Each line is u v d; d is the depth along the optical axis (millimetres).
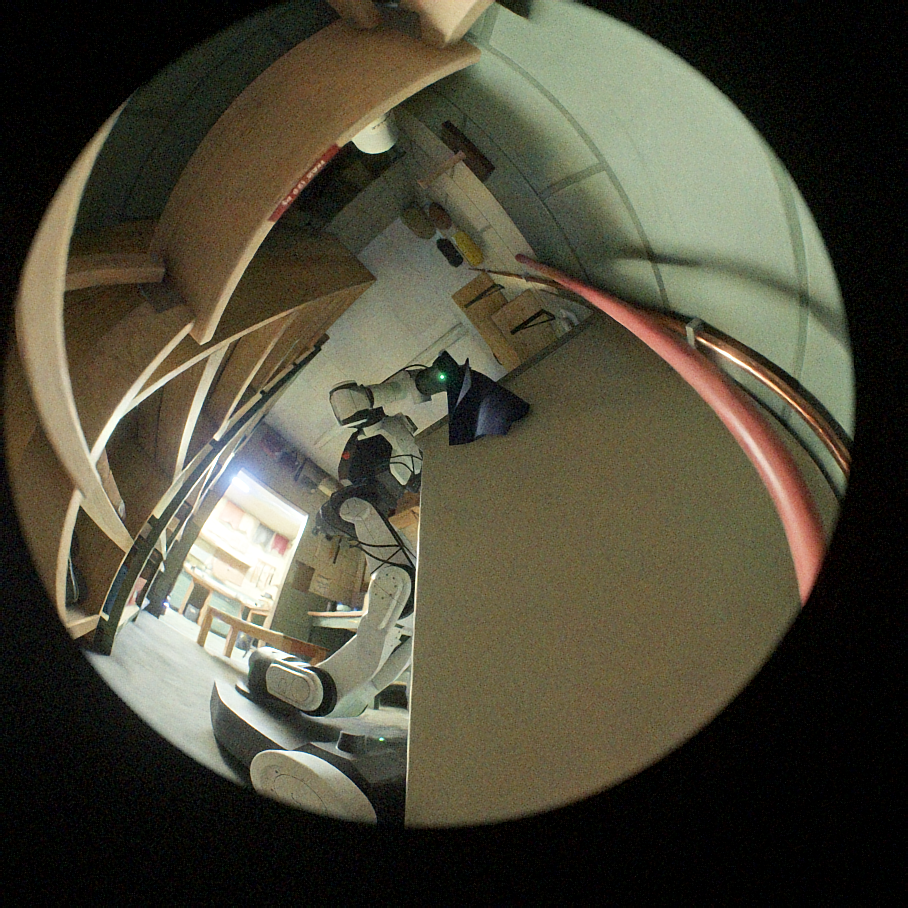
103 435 76
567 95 102
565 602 176
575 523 233
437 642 219
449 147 410
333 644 1927
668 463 191
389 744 163
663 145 73
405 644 422
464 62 79
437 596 275
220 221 147
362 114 110
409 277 2220
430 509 416
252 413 1029
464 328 2432
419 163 757
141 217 190
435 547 345
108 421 81
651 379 270
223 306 206
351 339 2551
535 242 539
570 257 434
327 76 79
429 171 759
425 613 263
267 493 4070
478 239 1058
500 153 321
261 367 1012
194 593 2451
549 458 324
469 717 118
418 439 622
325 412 3043
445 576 294
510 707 112
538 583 211
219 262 169
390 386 768
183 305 181
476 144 350
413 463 984
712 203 73
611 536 193
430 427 624
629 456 236
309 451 3410
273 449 2906
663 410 231
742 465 113
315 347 1759
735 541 83
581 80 70
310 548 2629
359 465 894
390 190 1219
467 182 580
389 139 223
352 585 2720
